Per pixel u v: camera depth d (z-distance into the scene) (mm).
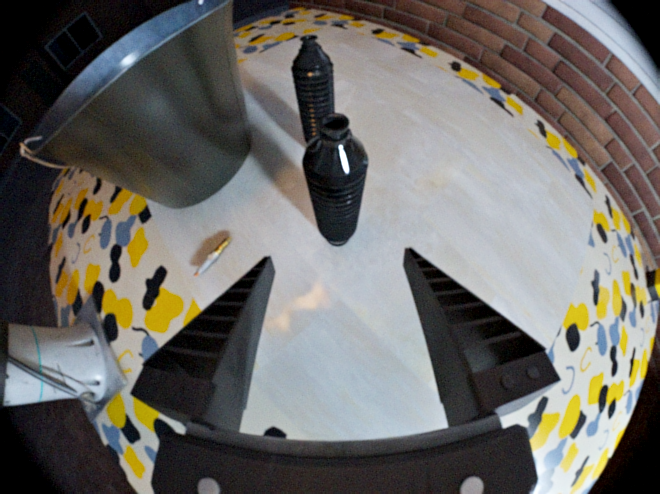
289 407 227
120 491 564
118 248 301
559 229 281
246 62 453
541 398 202
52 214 354
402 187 310
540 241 277
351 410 224
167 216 313
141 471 176
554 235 278
